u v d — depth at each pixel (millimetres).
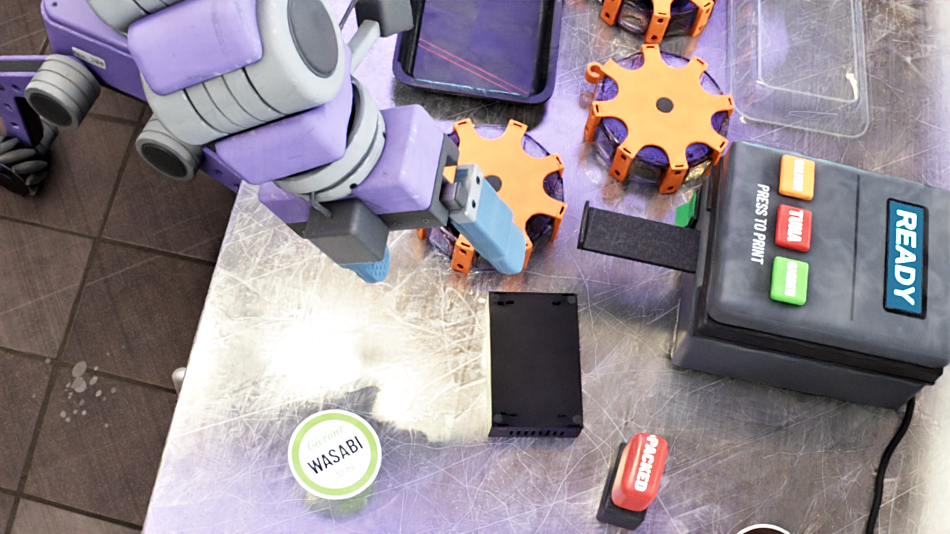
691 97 991
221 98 598
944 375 956
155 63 587
